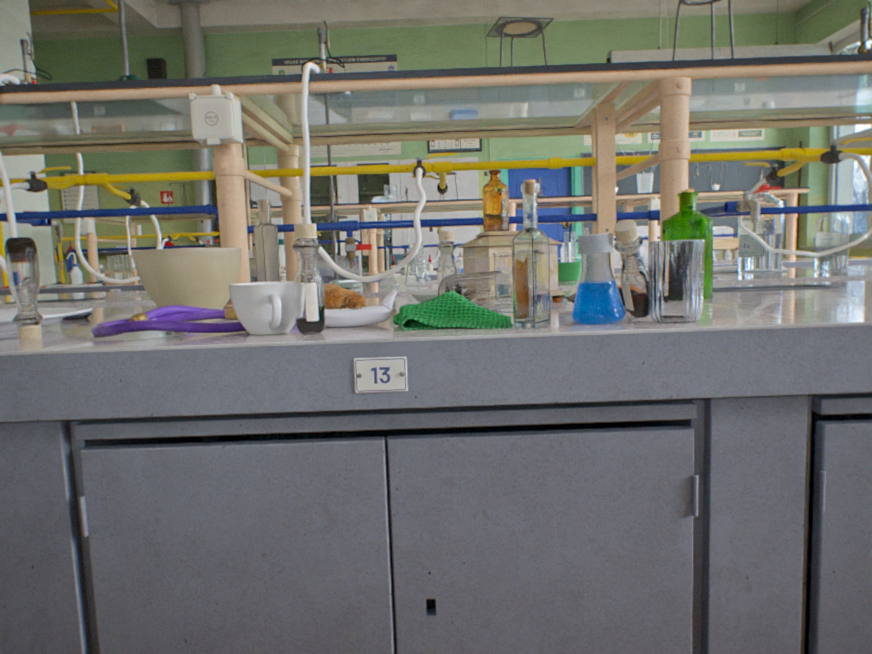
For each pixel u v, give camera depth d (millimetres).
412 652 796
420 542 780
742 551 781
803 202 7194
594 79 1313
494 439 766
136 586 786
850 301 992
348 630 792
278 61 7282
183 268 1054
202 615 790
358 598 788
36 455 768
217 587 786
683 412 762
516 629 792
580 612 790
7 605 789
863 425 764
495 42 7268
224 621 791
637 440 766
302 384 733
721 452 767
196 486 772
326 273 2920
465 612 790
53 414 737
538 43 7269
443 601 788
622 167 7399
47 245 4727
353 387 734
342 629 792
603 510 775
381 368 729
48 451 768
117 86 1317
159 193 7455
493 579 785
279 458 768
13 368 731
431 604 808
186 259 1052
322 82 1317
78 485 792
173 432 765
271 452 768
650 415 762
